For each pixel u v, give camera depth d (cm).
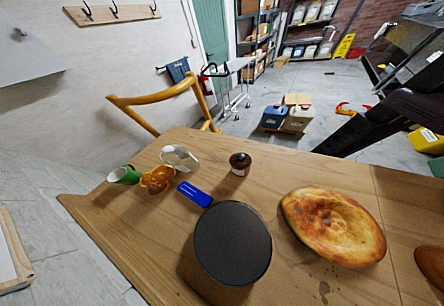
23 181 44.8
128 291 23.7
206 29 164.3
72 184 60.1
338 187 38.6
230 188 43.7
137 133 132.8
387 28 230.7
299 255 29.4
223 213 33.0
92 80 88.9
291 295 25.5
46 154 82.9
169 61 134.5
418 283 24.2
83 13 74.0
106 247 29.9
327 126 162.9
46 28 66.7
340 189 38.1
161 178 46.1
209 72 198.9
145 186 46.0
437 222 29.7
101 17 80.6
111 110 105.3
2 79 54.9
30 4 60.8
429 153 116.6
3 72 54.5
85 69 84.1
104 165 116.2
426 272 24.4
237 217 31.8
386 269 26.0
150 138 149.4
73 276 22.0
